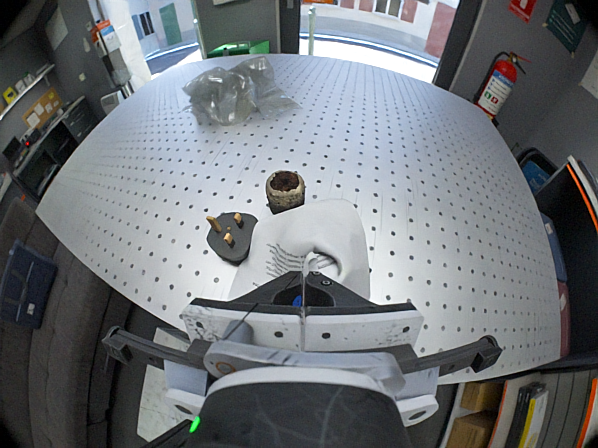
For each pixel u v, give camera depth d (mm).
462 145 326
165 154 287
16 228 308
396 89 426
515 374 419
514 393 321
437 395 681
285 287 107
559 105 347
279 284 111
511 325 160
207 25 710
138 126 347
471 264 204
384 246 216
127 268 193
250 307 67
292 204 202
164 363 52
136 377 676
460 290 190
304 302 120
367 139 302
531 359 128
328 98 367
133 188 253
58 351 340
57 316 417
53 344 348
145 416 298
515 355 139
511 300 177
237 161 272
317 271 133
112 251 202
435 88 486
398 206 241
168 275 194
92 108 1296
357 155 282
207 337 62
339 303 89
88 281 522
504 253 211
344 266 131
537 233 230
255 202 239
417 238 221
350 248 157
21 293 262
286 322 60
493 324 165
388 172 268
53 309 425
